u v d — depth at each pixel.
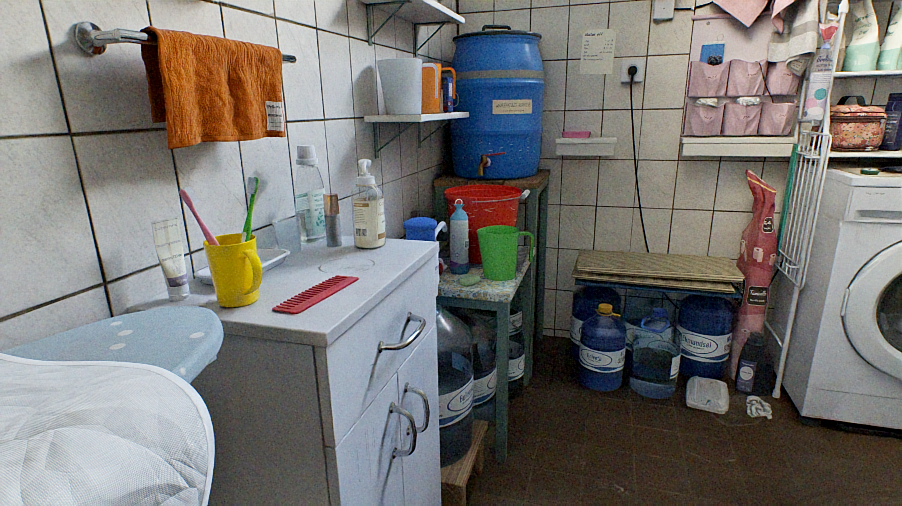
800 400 1.745
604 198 2.203
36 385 0.425
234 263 0.703
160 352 0.485
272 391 0.705
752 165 1.998
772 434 1.707
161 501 0.371
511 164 1.907
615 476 1.529
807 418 1.751
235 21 0.912
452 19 1.653
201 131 0.761
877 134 1.623
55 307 0.643
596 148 2.038
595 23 2.023
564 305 2.395
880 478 1.500
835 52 1.613
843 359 1.642
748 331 1.960
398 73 1.389
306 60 1.132
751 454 1.613
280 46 1.040
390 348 0.818
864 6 1.617
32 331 0.619
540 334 2.412
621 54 2.027
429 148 1.956
